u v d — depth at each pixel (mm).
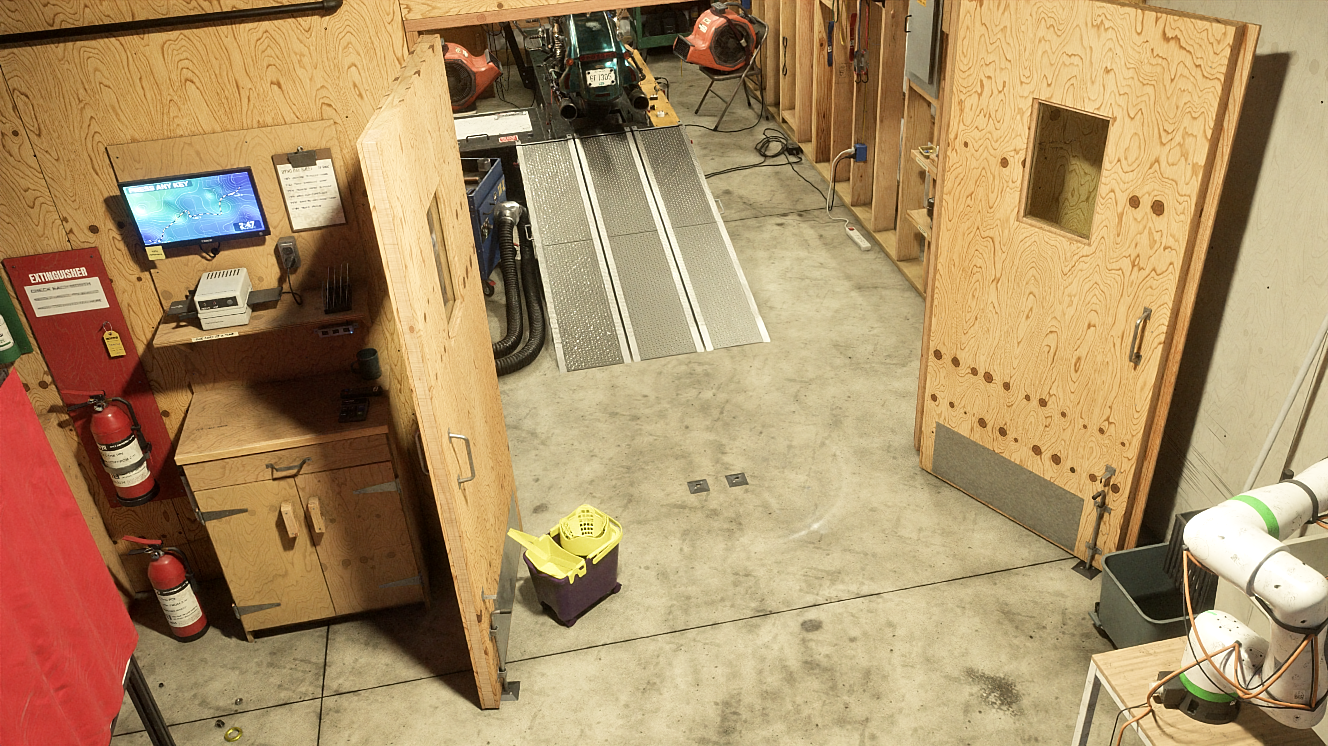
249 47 3428
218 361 3970
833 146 7296
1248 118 3493
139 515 4271
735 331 5889
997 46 3693
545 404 5455
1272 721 2543
